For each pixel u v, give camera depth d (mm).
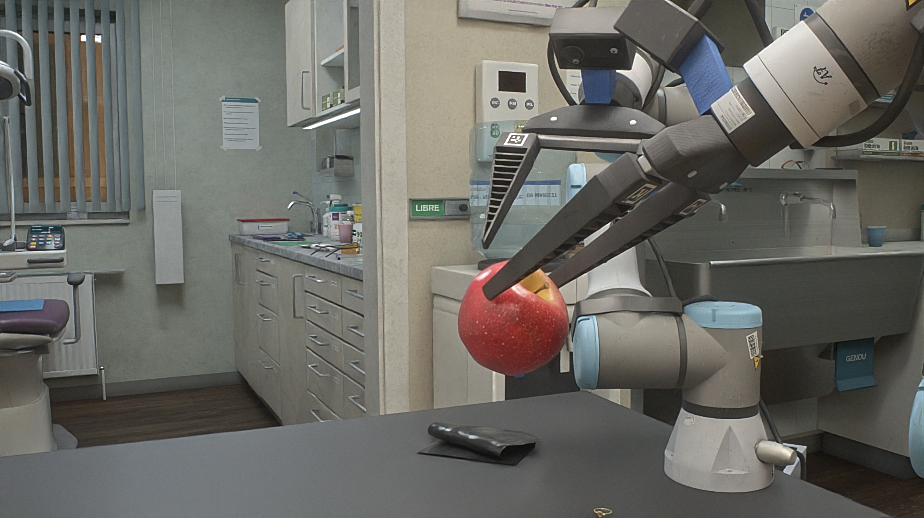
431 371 1819
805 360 2809
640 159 447
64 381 4277
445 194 1801
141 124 4285
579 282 1557
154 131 4380
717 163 466
